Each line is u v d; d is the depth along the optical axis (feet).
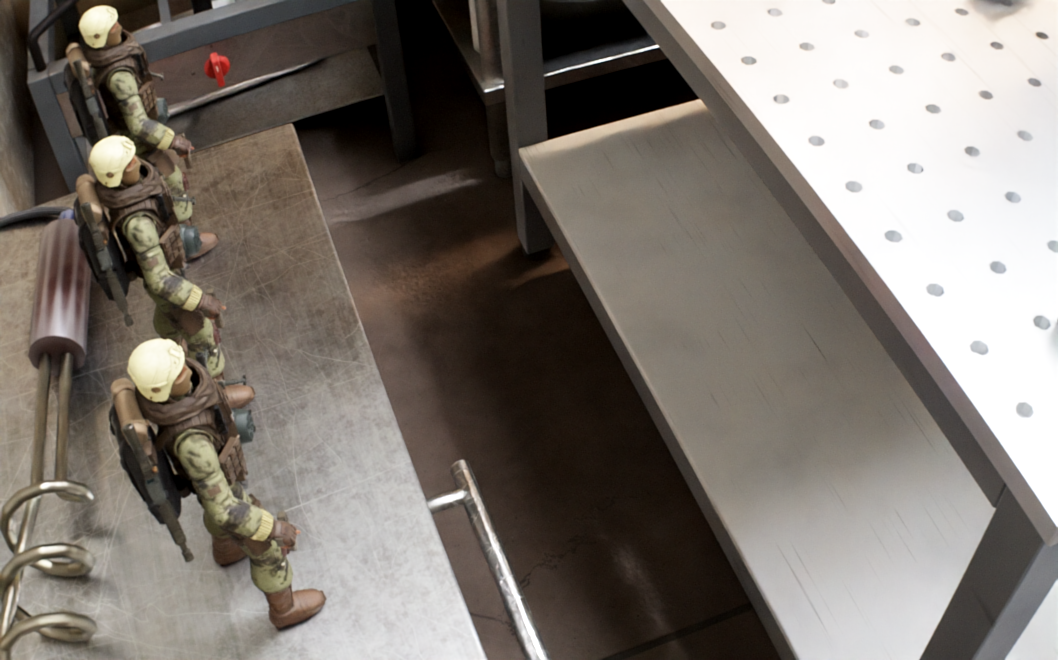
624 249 4.857
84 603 1.619
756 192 5.052
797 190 2.586
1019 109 2.663
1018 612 2.314
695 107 5.450
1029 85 2.726
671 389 4.373
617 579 4.712
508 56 4.947
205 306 1.601
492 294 5.766
